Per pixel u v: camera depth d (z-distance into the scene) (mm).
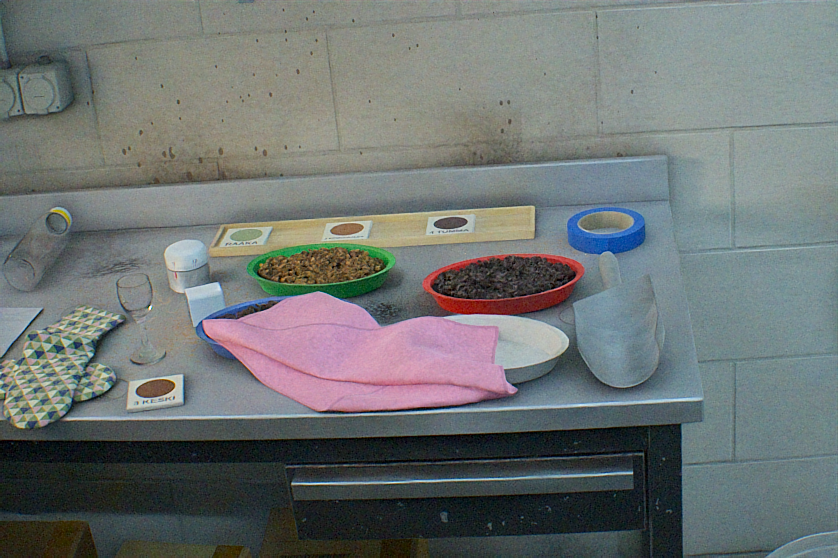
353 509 1649
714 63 2033
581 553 2374
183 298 1884
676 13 2006
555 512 1640
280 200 2111
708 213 2123
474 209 2077
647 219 2028
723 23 2009
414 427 1566
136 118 2095
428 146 2097
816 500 2319
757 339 2203
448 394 1567
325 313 1727
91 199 2121
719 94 2051
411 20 2024
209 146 2109
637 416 1550
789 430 2266
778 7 1997
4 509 2397
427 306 1811
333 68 2055
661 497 1621
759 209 2118
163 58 2057
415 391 1590
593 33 2022
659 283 1825
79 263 2024
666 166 2069
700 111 2062
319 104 2077
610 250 1921
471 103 2069
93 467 2348
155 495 2364
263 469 2331
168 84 2072
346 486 1596
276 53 2049
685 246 2145
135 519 2387
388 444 1608
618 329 1706
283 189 2103
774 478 2304
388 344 1655
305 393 1610
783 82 2040
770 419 2259
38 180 2140
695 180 2104
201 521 2381
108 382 1645
